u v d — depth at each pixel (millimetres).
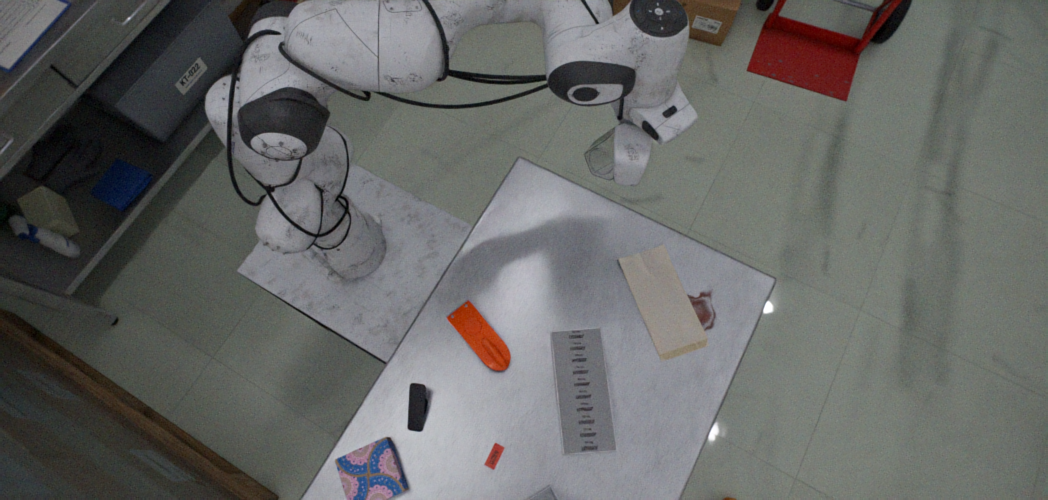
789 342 1885
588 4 736
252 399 1908
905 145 2112
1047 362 1823
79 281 1892
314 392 1906
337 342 1961
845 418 1795
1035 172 2050
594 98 753
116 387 1901
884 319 1896
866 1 2347
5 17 1418
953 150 2096
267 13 749
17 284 1620
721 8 2136
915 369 1836
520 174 1278
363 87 709
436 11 694
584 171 2141
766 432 1792
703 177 2108
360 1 676
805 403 1816
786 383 1841
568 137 2195
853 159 2103
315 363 1940
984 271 1935
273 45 726
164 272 2084
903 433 1772
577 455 1068
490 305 1177
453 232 1385
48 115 1482
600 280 1183
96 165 2023
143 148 2038
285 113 698
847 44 2242
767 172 2102
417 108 2275
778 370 1856
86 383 1813
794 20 2247
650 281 1174
